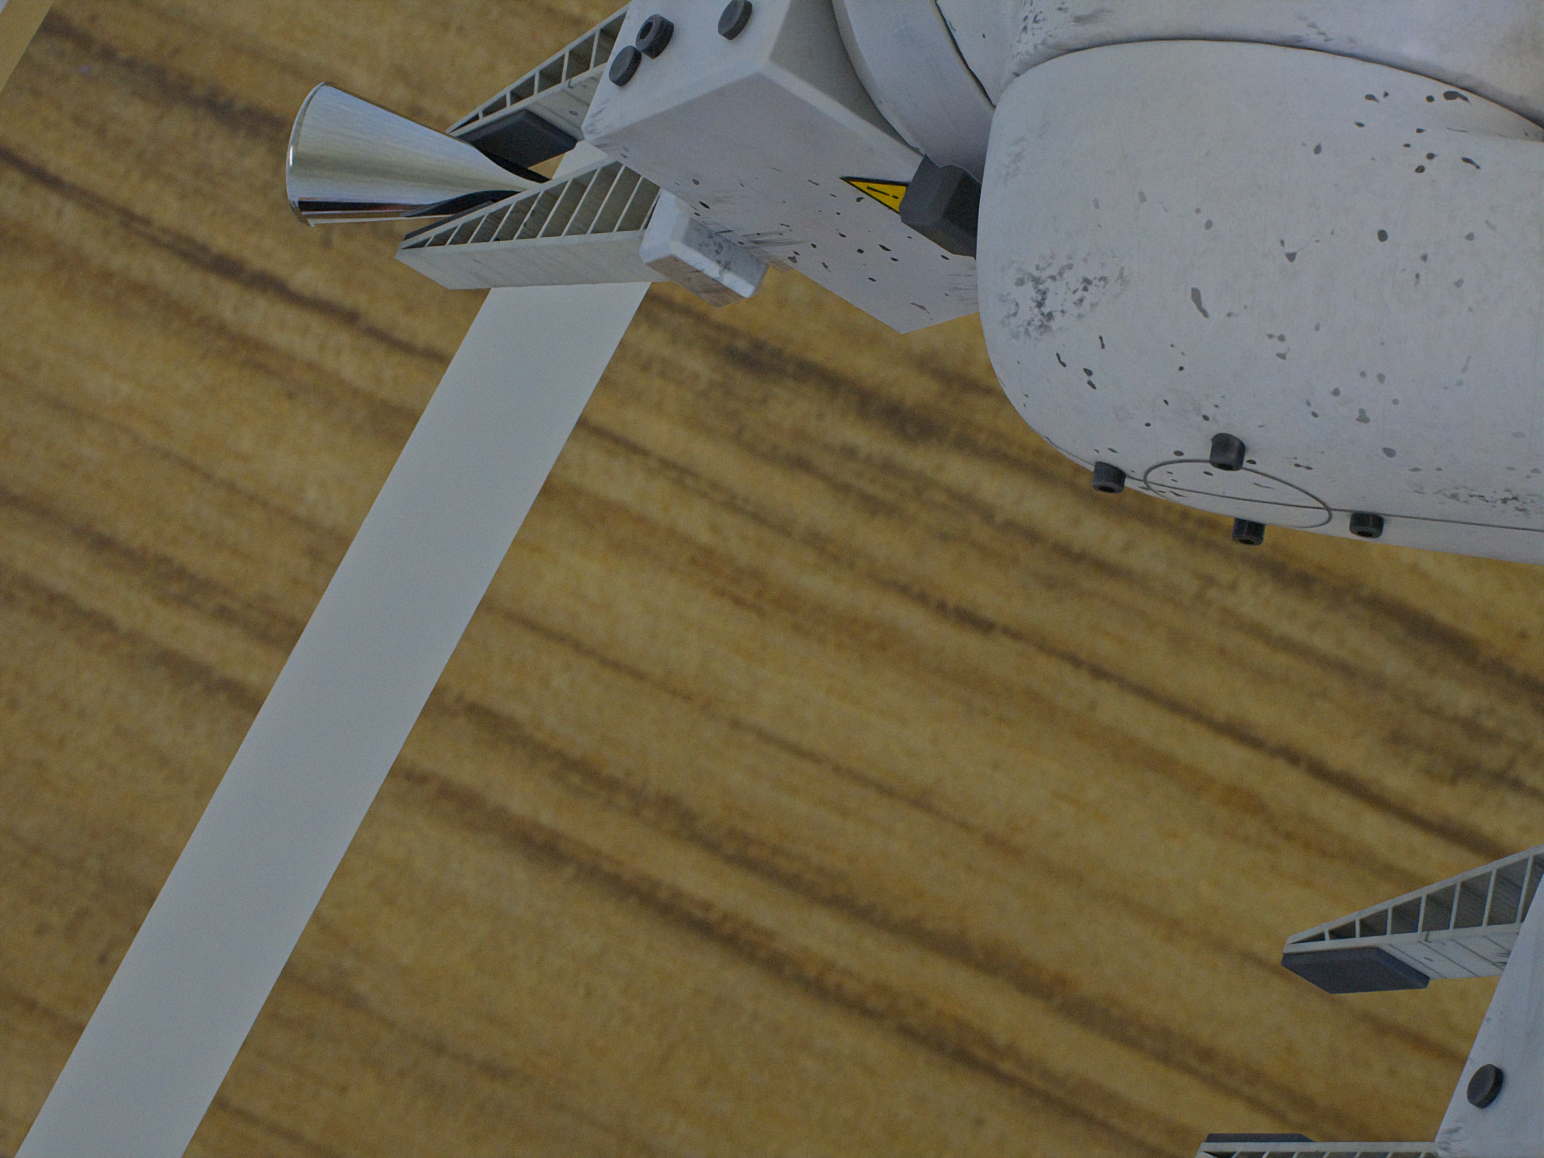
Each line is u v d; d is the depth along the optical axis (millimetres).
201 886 955
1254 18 499
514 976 947
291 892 954
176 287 998
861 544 976
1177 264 498
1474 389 488
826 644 969
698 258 648
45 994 948
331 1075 941
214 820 959
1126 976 945
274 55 1016
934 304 642
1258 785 958
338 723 965
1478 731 960
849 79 595
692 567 975
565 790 960
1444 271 485
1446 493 506
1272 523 533
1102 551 975
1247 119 496
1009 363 523
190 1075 942
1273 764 959
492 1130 937
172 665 970
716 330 993
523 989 946
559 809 959
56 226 1003
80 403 990
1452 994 942
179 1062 943
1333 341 492
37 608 975
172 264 1000
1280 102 495
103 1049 944
